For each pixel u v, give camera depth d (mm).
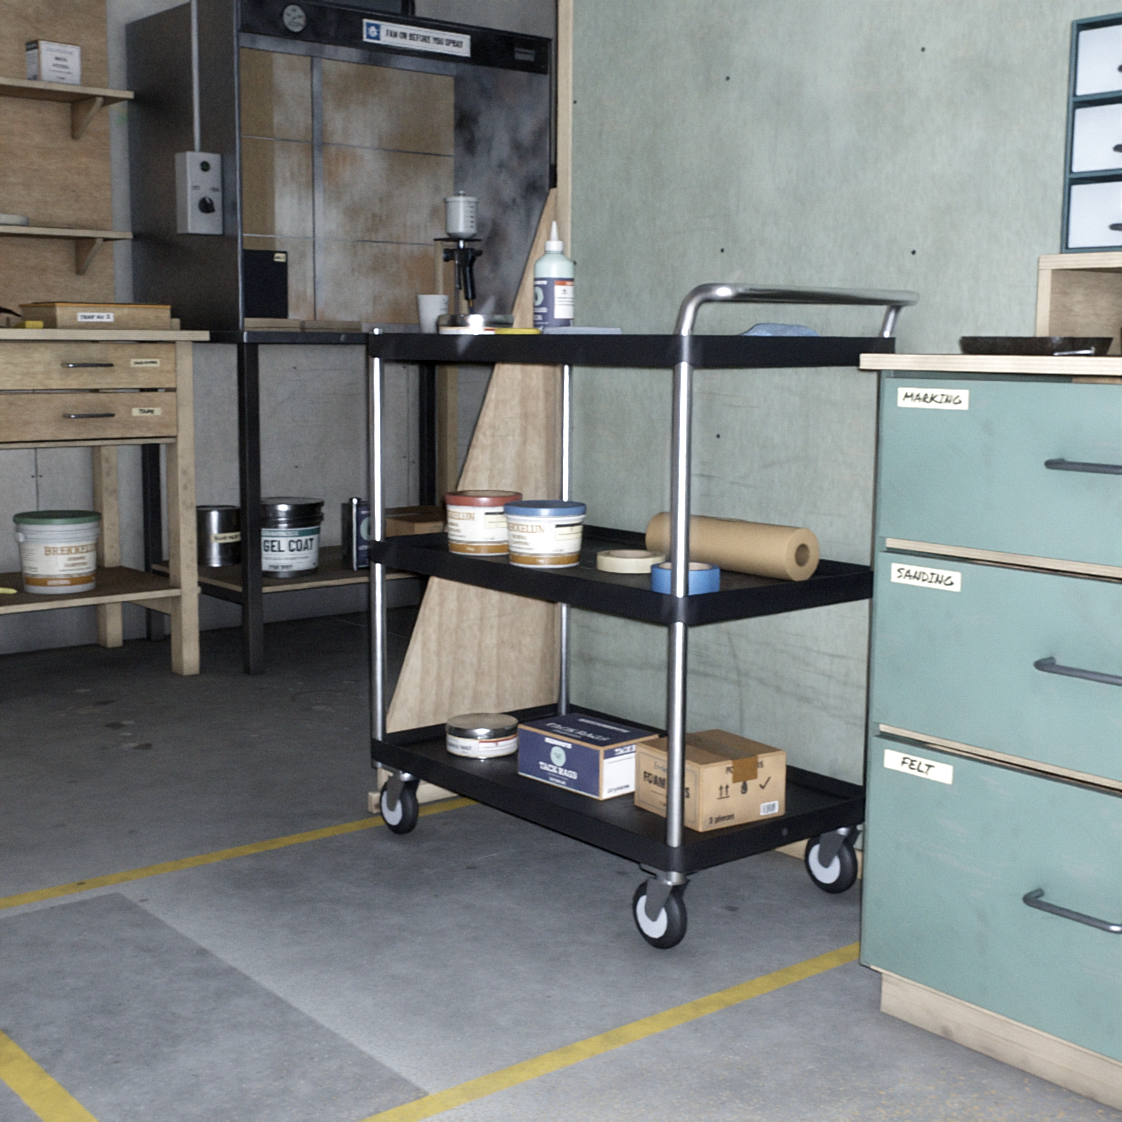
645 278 2828
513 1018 2026
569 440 2946
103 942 2268
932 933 1916
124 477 4469
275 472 4775
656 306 2812
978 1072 1886
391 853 2671
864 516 2484
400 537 2755
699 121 2694
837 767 2569
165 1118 1759
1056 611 1747
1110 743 1708
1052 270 1986
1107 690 1705
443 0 4970
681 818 2173
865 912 1996
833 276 2494
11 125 4141
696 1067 1893
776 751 2377
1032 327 2223
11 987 2109
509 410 2985
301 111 4516
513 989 2116
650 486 2862
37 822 2825
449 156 4835
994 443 1792
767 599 2230
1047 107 2177
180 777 3122
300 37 3971
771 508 2636
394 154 4736
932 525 1867
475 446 2947
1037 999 1806
